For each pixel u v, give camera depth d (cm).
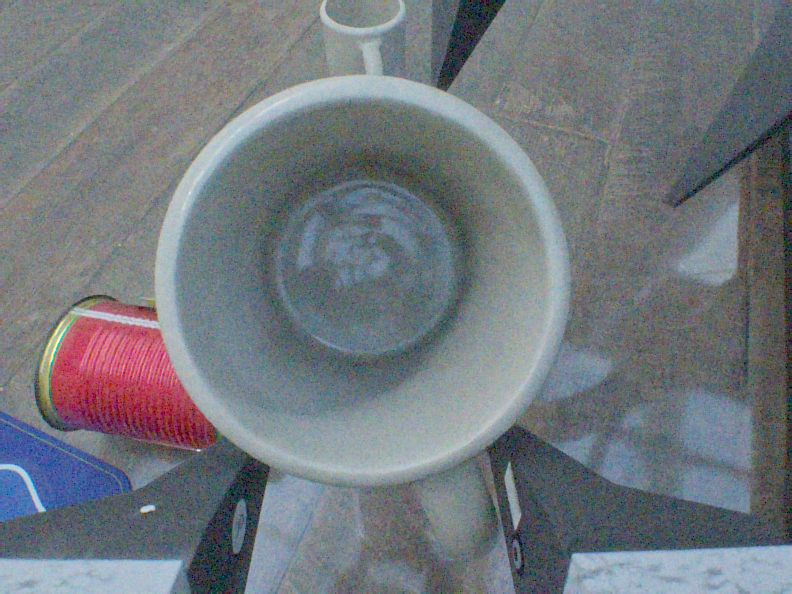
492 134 8.9
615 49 57.0
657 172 46.6
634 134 49.4
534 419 34.2
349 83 8.7
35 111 51.3
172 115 50.8
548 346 9.5
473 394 11.2
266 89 53.0
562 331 9.6
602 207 44.3
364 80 8.7
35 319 38.3
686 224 43.3
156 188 45.5
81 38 58.2
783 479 32.1
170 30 58.9
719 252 41.7
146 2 62.3
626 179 46.1
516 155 9.0
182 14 60.8
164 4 62.0
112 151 48.0
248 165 9.8
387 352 17.9
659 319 38.3
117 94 52.6
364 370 16.7
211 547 8.1
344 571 29.4
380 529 30.6
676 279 40.3
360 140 12.2
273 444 9.4
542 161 47.3
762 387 35.4
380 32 43.3
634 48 57.1
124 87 53.3
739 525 8.1
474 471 11.1
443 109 8.8
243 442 9.3
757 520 8.2
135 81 53.8
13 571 6.7
